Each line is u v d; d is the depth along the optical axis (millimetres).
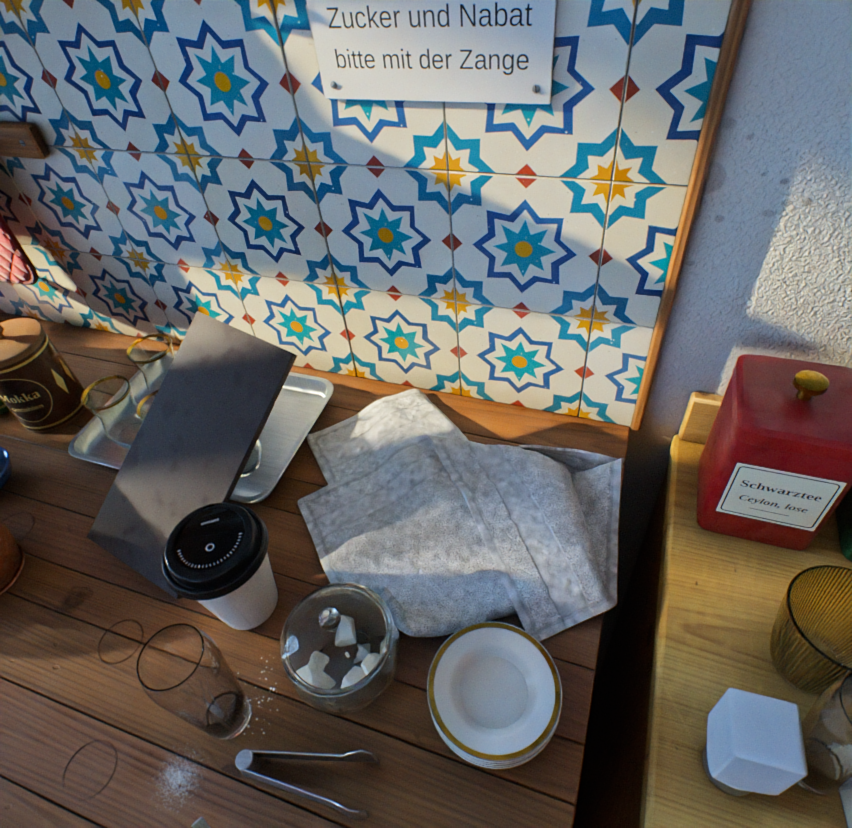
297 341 816
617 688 851
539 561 575
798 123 453
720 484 560
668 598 566
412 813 465
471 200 580
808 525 554
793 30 416
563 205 552
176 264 793
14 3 599
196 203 703
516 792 468
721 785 451
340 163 603
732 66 431
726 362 622
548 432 726
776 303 559
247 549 509
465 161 554
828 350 574
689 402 661
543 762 481
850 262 511
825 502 527
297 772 492
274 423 779
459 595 580
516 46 468
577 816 1133
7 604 629
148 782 498
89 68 622
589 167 520
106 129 671
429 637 562
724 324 592
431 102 527
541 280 616
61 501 722
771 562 582
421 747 498
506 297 646
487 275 634
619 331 627
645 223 537
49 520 703
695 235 540
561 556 574
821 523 550
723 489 561
